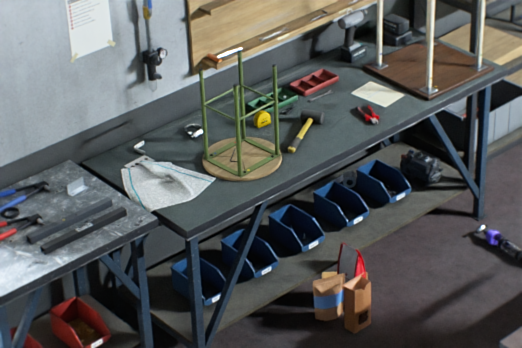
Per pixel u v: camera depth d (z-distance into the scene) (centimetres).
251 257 643.4
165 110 622.6
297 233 660.6
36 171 585.1
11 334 578.3
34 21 554.2
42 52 562.9
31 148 578.4
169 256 662.0
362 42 688.1
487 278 659.2
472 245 683.0
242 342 624.5
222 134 615.1
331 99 639.0
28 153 578.3
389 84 649.3
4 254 534.1
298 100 639.3
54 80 572.7
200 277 574.4
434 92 637.2
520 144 764.1
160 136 615.6
